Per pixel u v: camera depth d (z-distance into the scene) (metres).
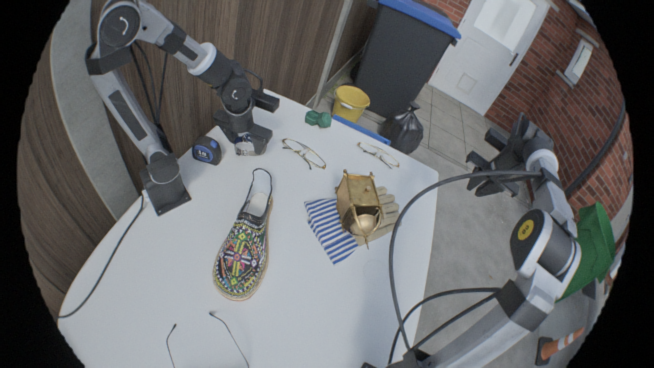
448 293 0.290
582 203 1.592
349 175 0.577
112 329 0.304
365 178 0.584
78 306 0.287
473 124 2.944
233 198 0.573
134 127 0.335
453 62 2.983
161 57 0.477
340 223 0.580
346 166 0.738
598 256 0.994
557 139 2.088
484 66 2.824
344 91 2.066
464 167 2.239
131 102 0.306
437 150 2.280
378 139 1.646
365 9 2.144
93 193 0.432
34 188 0.237
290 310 0.448
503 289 0.228
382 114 2.337
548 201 0.236
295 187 0.642
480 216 1.866
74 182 0.363
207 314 0.398
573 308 1.432
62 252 0.348
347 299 0.491
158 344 0.328
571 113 1.899
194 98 0.680
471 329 0.242
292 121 0.804
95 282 0.344
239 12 0.653
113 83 0.261
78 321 0.268
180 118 0.659
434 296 0.306
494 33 2.495
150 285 0.393
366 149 0.811
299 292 0.476
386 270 0.556
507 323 0.196
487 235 1.750
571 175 1.716
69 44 0.207
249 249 0.437
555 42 2.088
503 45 2.525
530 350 1.133
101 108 0.353
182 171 0.577
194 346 0.352
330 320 0.454
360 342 0.436
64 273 0.354
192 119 0.715
